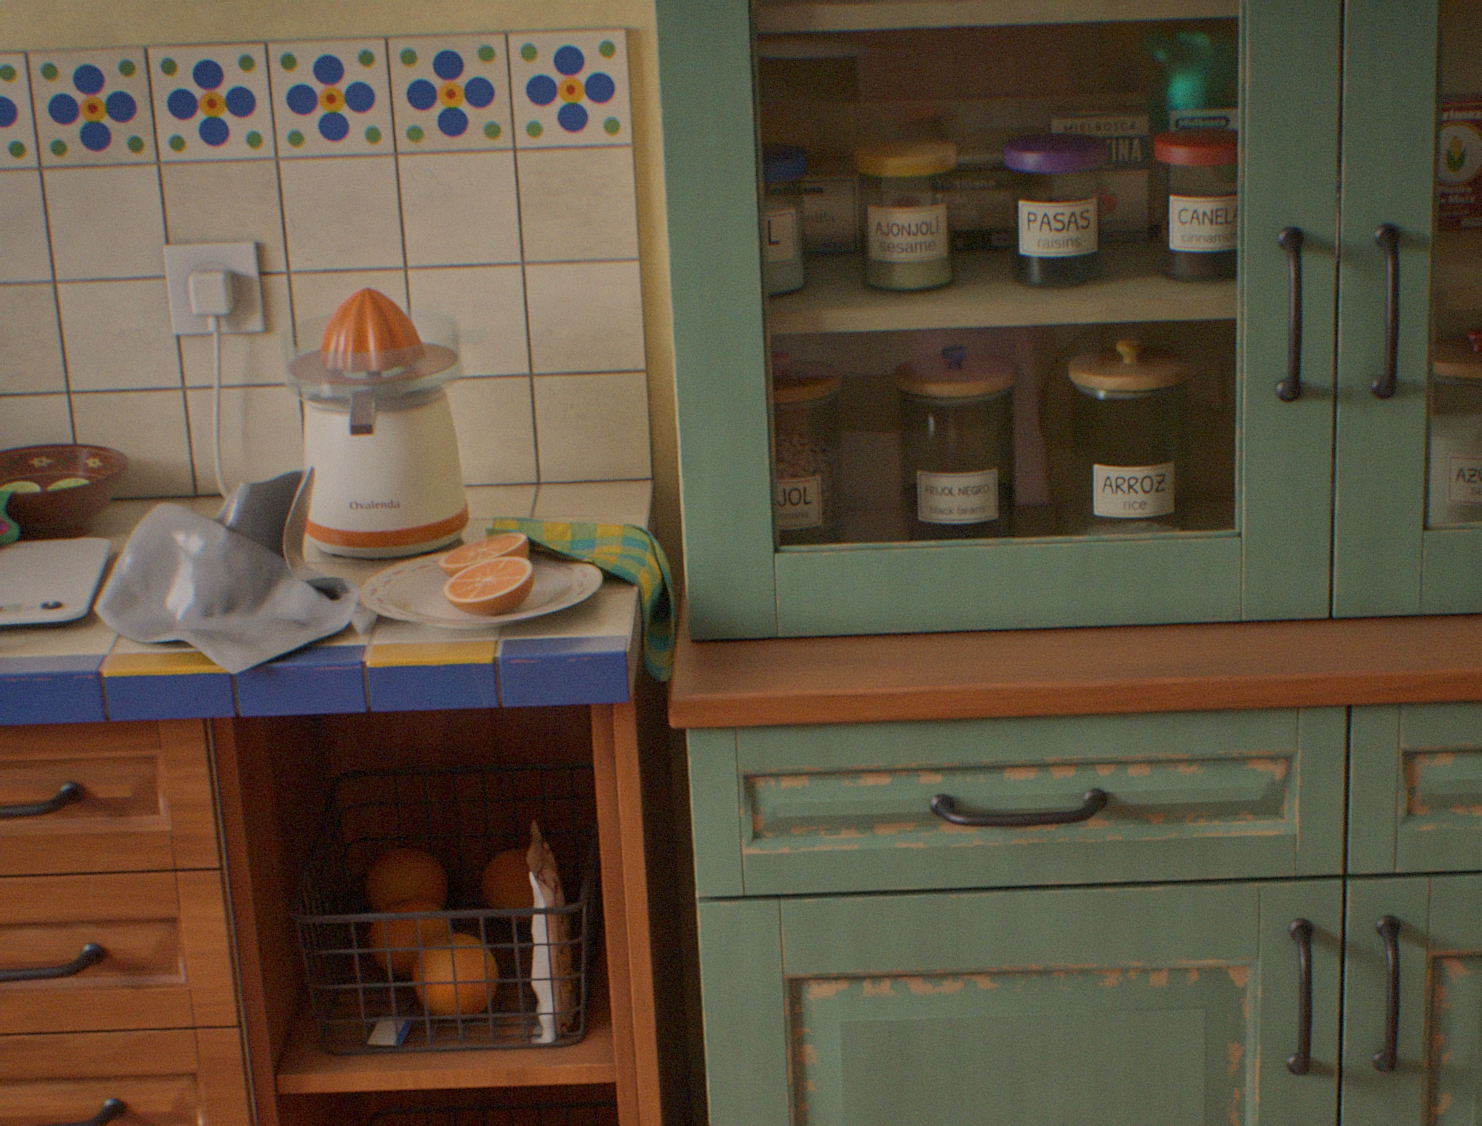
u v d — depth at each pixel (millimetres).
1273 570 3036
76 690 2904
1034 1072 3099
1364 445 2992
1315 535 3024
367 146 3210
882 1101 3109
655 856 3161
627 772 2981
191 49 3172
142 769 2982
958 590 3041
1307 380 2968
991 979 3069
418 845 3483
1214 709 2950
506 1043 3175
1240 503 3016
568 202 3232
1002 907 3033
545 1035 3177
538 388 3304
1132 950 3051
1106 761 2981
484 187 3226
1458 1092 3114
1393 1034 3036
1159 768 2990
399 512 3117
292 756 3284
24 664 2918
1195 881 3037
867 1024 3078
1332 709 2961
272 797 3166
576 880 3500
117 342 3282
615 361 3294
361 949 3112
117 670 2898
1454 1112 3123
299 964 3283
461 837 3480
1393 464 2999
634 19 3177
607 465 3335
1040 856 3014
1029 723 2964
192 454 3332
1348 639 3012
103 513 3308
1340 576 3039
